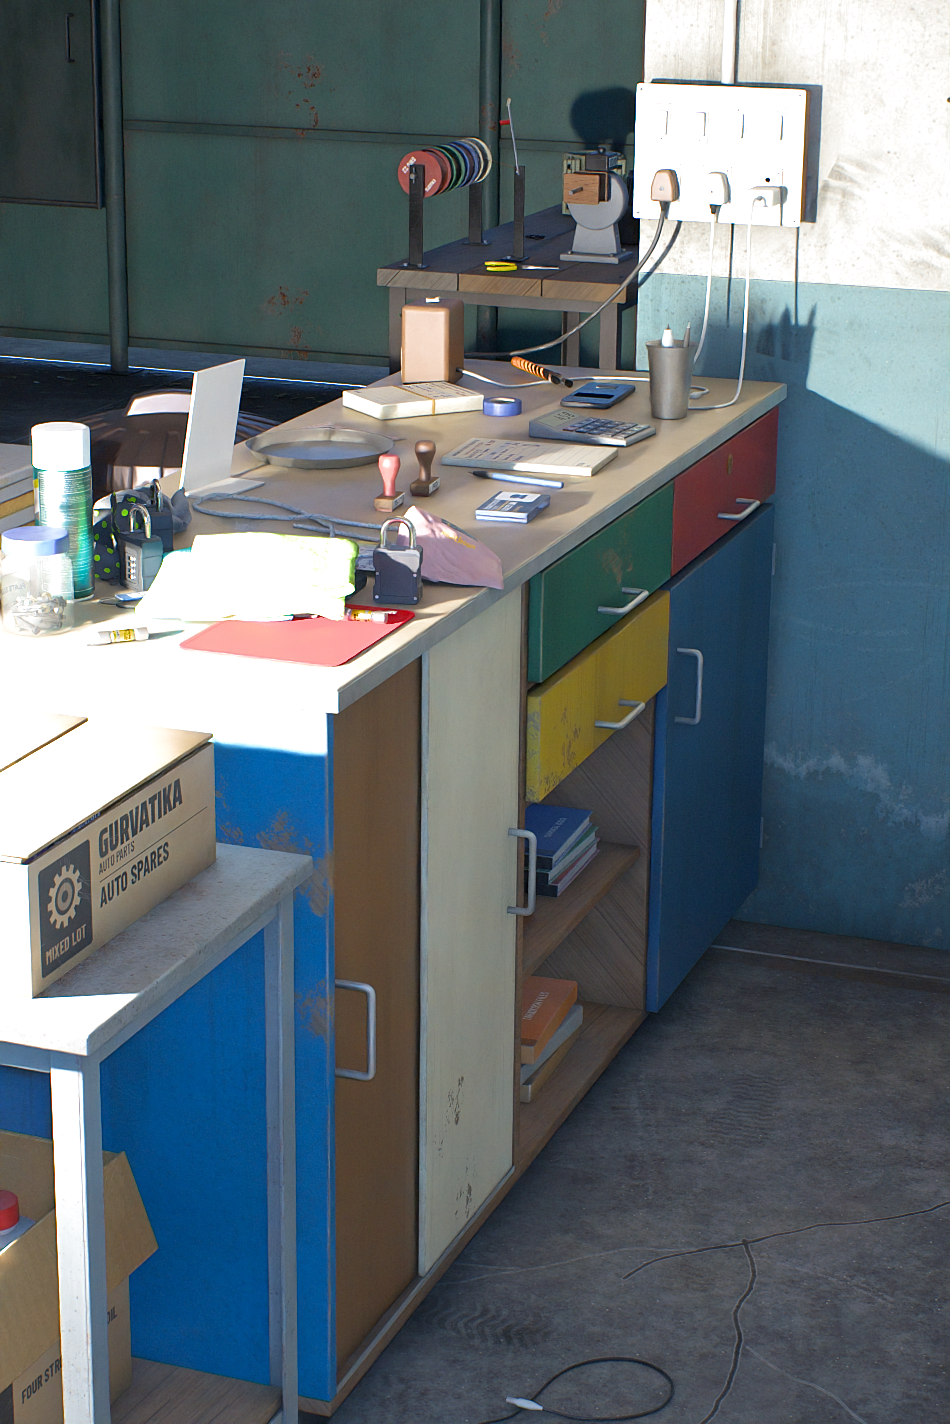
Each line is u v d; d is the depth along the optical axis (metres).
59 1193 2.369
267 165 8.841
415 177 6.116
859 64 4.125
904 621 4.339
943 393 4.218
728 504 4.033
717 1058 4.063
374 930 2.982
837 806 4.464
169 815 2.577
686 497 3.818
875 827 4.451
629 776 3.887
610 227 6.279
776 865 4.530
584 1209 3.612
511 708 3.289
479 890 3.256
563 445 3.762
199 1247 2.983
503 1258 3.486
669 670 3.838
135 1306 3.036
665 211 4.224
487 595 3.089
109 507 3.273
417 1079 3.165
